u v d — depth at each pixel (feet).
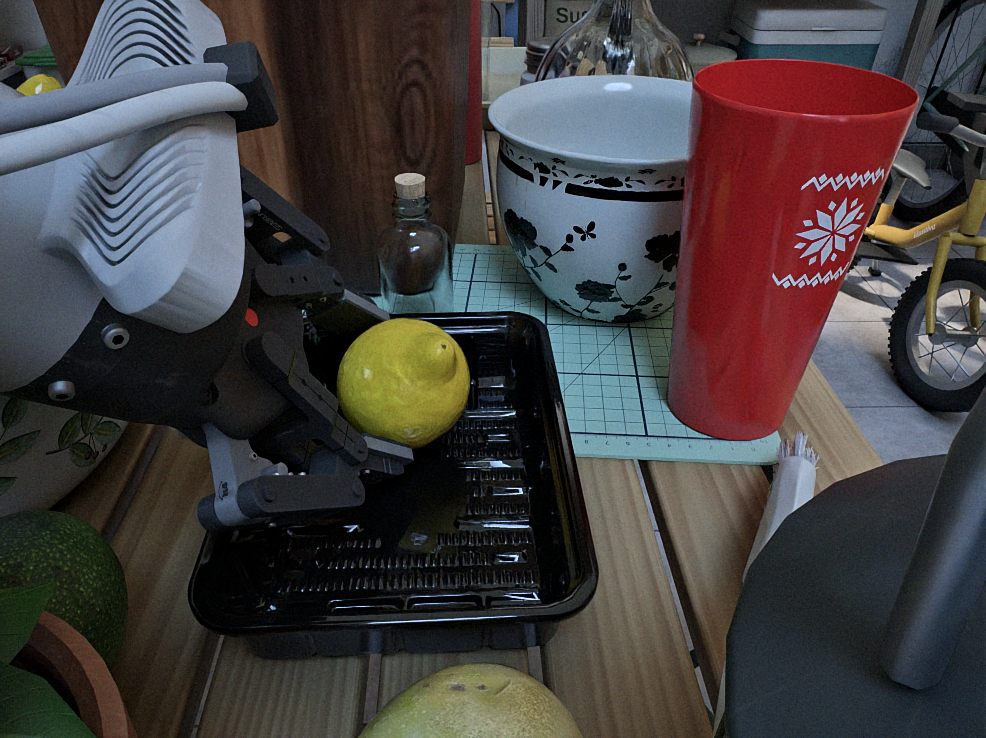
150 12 0.552
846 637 0.270
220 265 0.502
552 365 1.122
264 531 0.968
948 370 5.381
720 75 1.041
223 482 0.765
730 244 0.973
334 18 1.200
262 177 1.373
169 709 0.818
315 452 0.945
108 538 1.054
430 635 0.822
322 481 0.846
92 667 0.474
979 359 5.496
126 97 0.484
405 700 0.633
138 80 0.487
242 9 1.196
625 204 1.199
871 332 5.799
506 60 2.991
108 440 1.077
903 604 0.225
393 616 0.759
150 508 1.064
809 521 0.345
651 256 1.254
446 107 1.325
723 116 0.896
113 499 1.081
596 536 1.022
